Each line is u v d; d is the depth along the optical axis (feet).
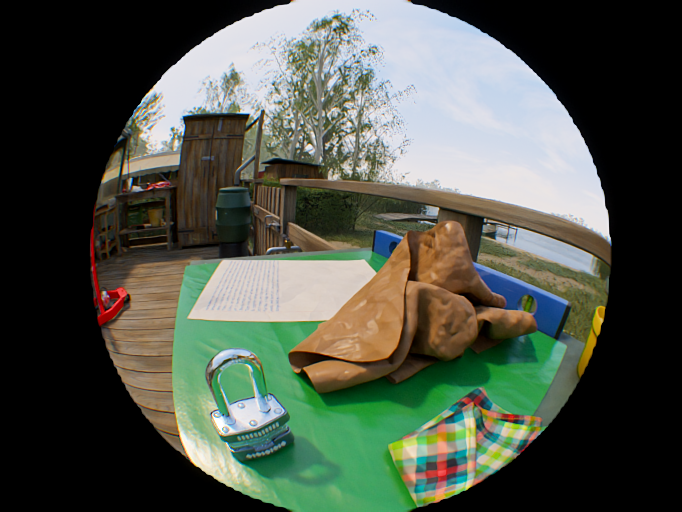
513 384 0.550
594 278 17.083
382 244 1.801
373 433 0.437
